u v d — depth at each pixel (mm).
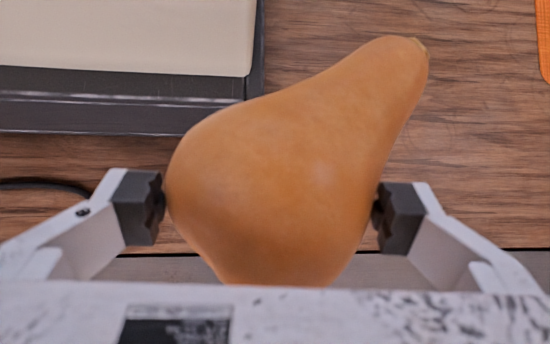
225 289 63
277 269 87
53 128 299
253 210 83
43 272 71
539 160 382
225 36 199
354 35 383
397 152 362
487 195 366
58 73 233
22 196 308
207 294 61
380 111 110
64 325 54
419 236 98
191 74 245
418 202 99
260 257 87
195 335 54
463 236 88
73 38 200
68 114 266
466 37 401
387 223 104
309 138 91
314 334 56
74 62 227
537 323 60
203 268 314
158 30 193
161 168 328
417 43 138
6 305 57
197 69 238
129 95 237
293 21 376
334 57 374
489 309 62
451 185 363
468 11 408
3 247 75
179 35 198
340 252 92
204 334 54
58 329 54
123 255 420
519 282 77
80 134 317
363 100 108
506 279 77
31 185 305
